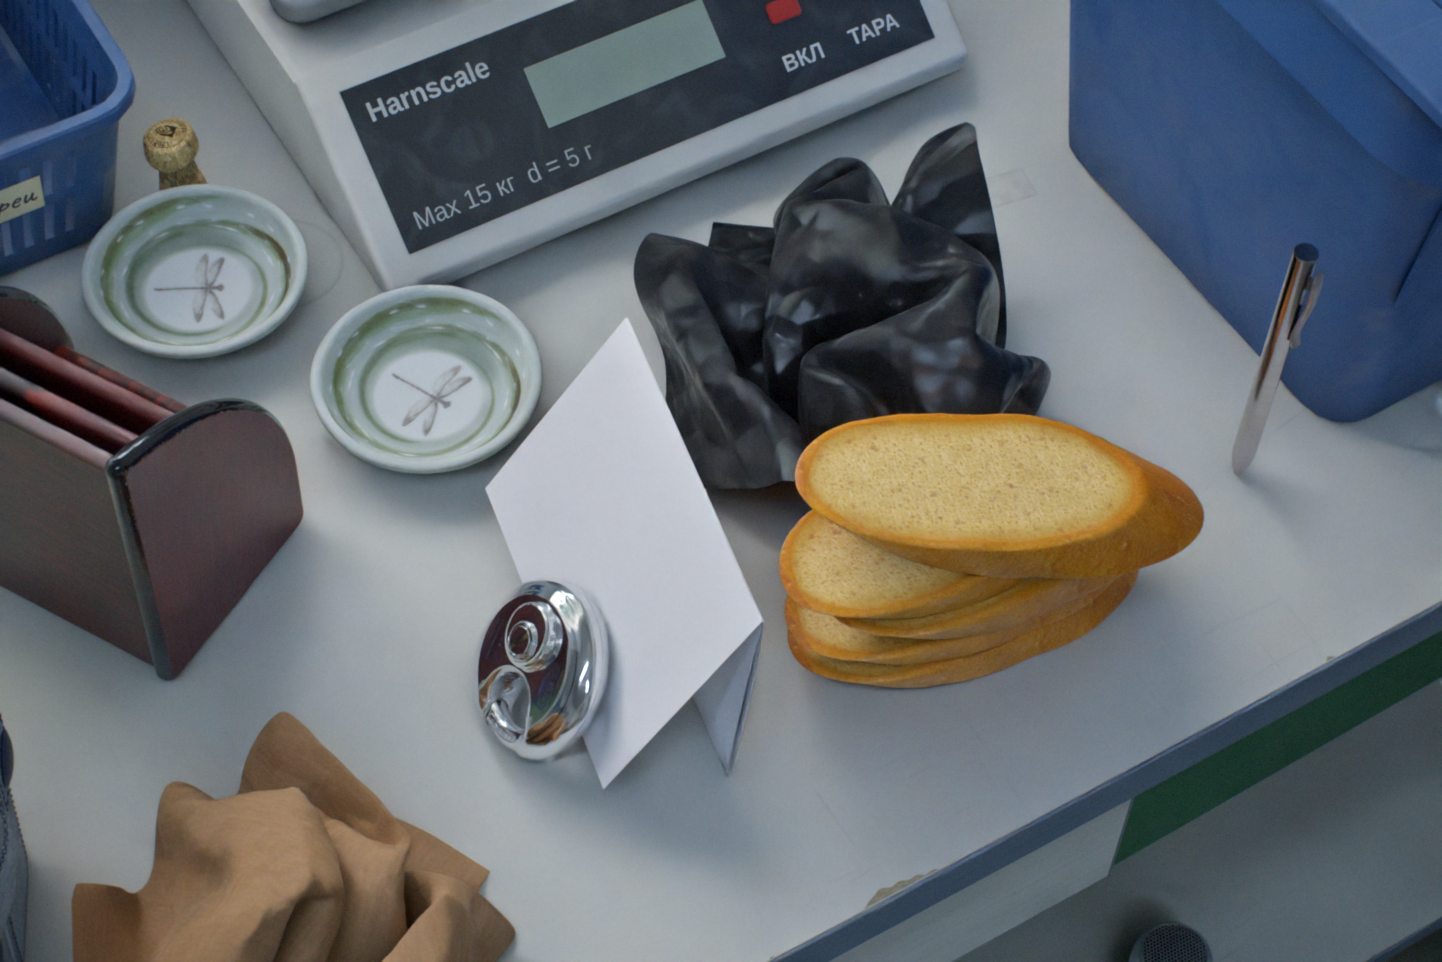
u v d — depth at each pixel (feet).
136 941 3.236
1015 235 4.023
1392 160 3.223
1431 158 3.186
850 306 3.717
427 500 3.704
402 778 3.448
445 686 3.531
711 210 4.031
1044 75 4.220
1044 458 3.370
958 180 3.782
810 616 3.455
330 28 3.851
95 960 3.159
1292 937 5.586
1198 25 3.592
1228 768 5.293
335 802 3.322
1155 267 3.996
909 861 3.404
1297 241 3.635
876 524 3.298
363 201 3.816
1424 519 3.743
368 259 3.842
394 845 3.244
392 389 3.776
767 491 3.733
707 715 3.486
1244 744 5.266
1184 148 3.790
